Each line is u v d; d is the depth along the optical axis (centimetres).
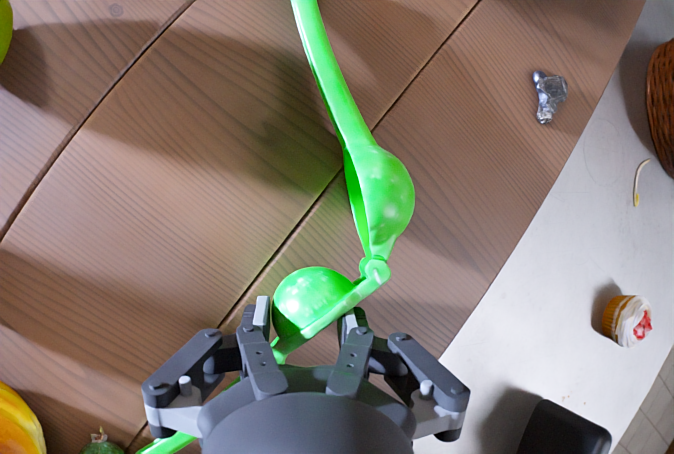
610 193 50.3
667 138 49.6
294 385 18.8
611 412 55.0
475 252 34.4
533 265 46.7
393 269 32.3
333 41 29.5
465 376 45.0
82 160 25.1
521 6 34.4
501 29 33.8
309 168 29.7
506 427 47.9
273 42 28.2
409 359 20.9
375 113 30.9
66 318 25.4
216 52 27.1
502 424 47.6
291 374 19.5
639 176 52.3
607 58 38.3
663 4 53.6
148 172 26.5
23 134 23.6
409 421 16.9
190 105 27.0
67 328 25.5
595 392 52.9
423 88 31.9
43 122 24.0
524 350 47.4
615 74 49.6
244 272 28.9
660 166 54.0
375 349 22.6
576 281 49.3
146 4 25.3
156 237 27.0
